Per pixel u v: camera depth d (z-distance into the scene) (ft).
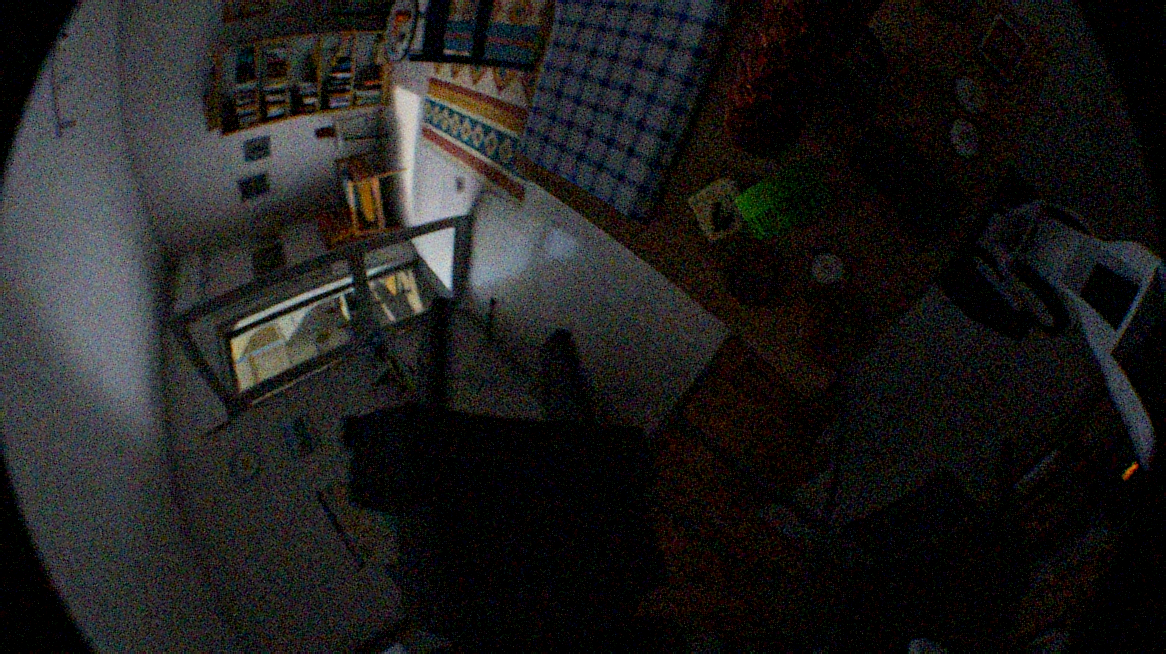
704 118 1.384
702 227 1.506
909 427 2.765
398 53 4.774
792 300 1.446
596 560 0.270
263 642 1.985
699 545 1.547
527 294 7.019
